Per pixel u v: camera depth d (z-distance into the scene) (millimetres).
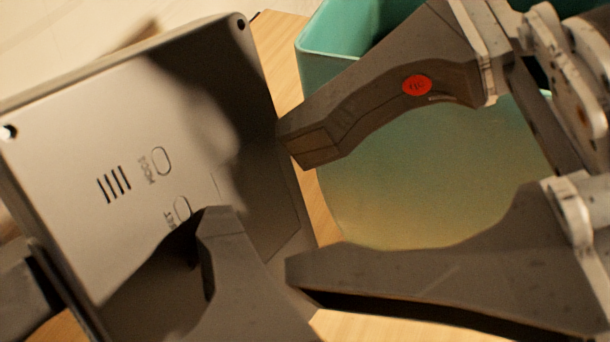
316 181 575
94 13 532
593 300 103
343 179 367
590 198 106
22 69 470
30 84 483
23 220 133
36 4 463
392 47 178
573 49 135
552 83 141
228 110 177
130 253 149
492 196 320
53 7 482
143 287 154
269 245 202
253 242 194
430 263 125
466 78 164
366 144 325
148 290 156
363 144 326
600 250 111
